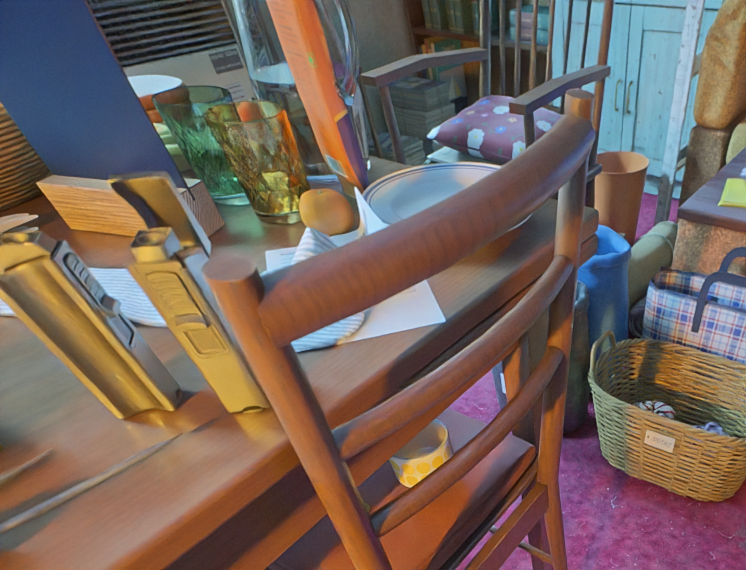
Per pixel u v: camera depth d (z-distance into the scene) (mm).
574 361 1281
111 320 325
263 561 452
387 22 2604
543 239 535
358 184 563
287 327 256
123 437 354
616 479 1382
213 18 1861
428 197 563
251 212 581
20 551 295
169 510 313
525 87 2834
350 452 347
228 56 1933
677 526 1282
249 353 262
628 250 1296
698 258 1348
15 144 549
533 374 547
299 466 443
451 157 1527
